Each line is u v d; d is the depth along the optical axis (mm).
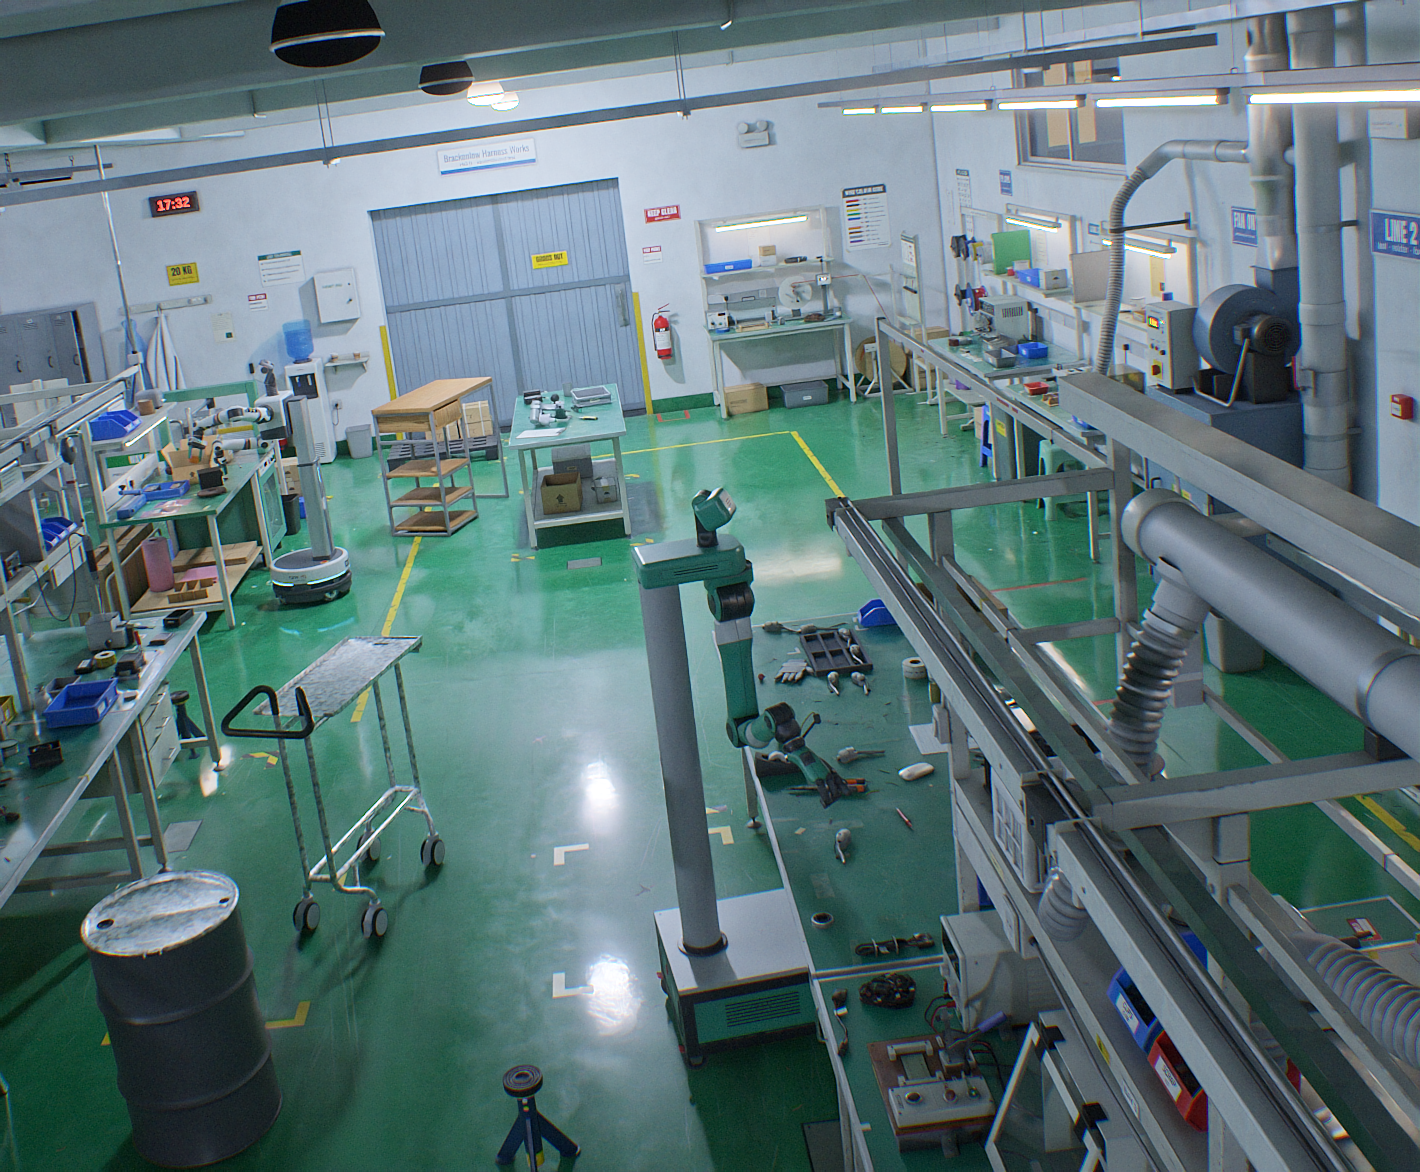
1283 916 2512
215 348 13755
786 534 9548
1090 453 3230
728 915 4599
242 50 5157
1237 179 7315
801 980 4271
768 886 5300
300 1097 4422
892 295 13565
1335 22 6142
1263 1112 1163
